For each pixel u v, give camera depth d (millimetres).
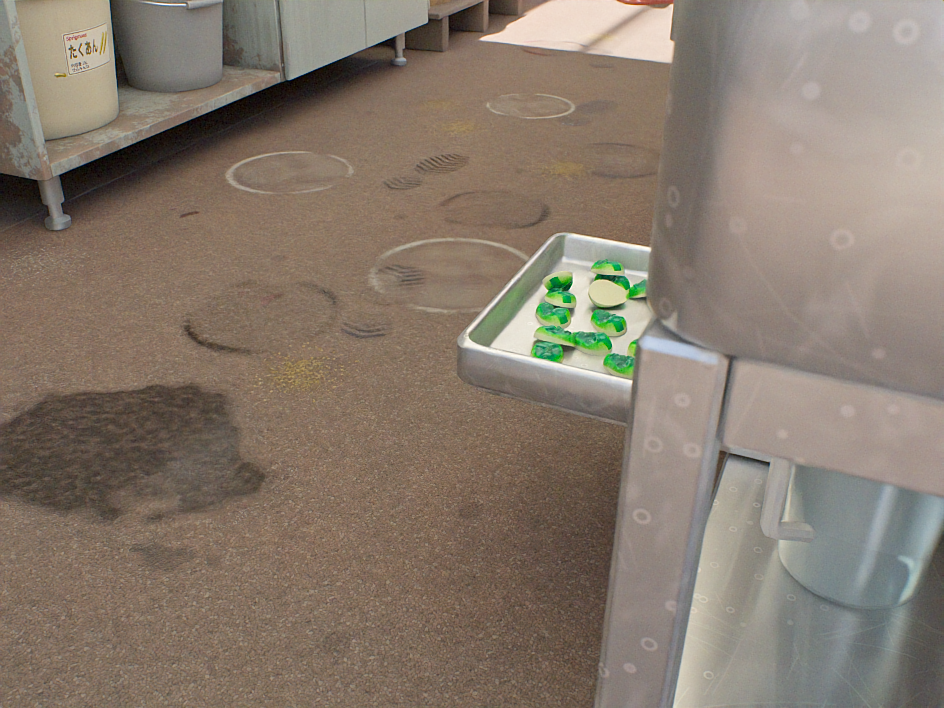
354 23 2507
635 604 383
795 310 294
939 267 270
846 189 271
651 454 346
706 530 769
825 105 262
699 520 354
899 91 253
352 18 2492
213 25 2101
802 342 298
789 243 285
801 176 274
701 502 350
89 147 1777
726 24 266
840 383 308
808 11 253
